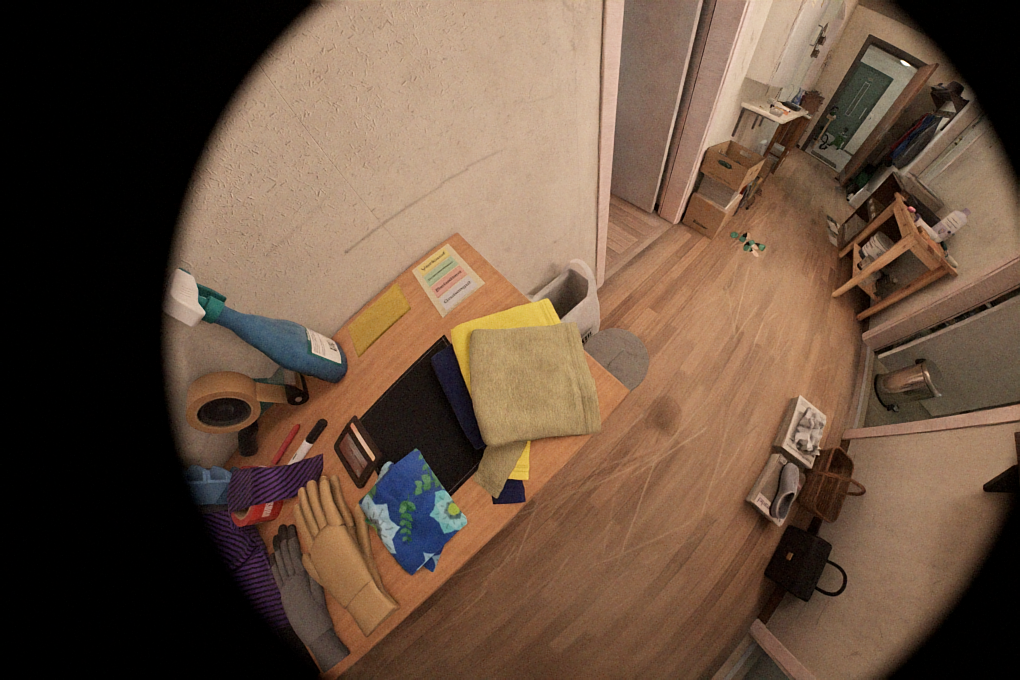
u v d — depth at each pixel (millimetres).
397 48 154
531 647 560
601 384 324
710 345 1194
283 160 139
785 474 813
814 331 1276
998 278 425
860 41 1311
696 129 977
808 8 431
